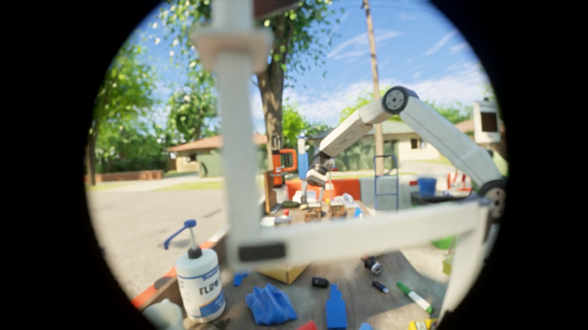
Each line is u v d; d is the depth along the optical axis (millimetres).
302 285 560
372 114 506
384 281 541
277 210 1352
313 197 2614
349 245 159
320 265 662
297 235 154
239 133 144
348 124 579
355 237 160
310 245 155
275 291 518
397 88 439
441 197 2429
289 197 3273
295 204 1391
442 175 2939
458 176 2956
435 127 373
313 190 2943
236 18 136
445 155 362
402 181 3028
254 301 457
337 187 3160
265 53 151
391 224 165
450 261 355
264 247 148
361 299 479
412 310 410
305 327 339
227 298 509
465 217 176
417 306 419
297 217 1191
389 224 165
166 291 420
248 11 144
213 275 430
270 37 133
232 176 144
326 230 158
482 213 173
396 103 445
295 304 481
